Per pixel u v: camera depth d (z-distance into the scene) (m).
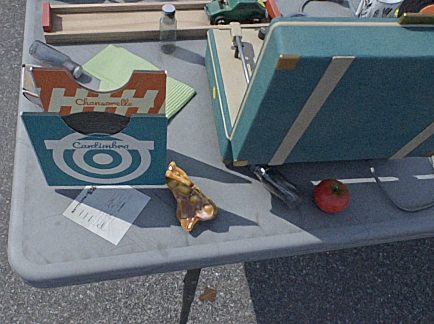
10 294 1.307
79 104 0.648
